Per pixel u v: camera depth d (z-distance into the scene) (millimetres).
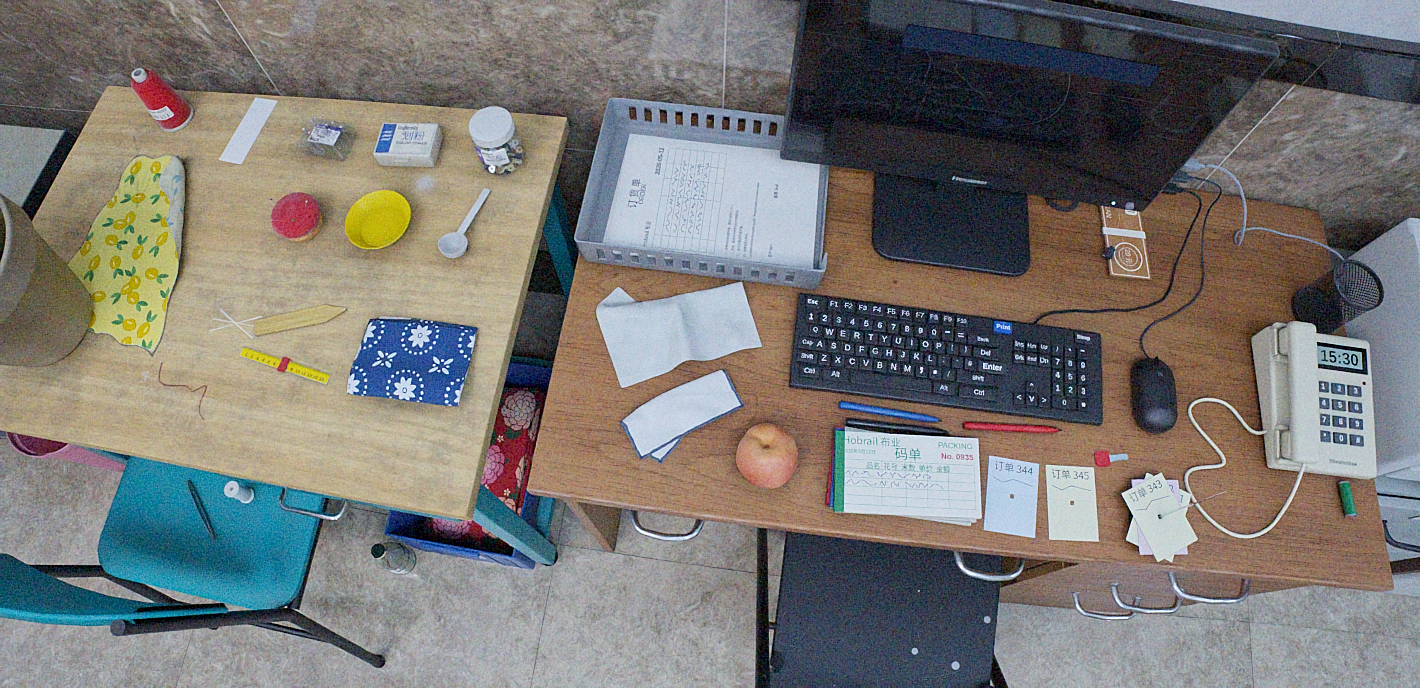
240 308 1078
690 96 1213
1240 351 1081
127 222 1139
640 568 1695
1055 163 1009
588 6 1063
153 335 1062
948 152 1028
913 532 985
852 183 1190
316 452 996
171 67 1285
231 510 1283
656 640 1635
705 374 1070
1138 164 978
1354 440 990
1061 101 901
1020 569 1037
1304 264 1140
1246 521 982
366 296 1085
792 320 1101
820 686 1182
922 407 1051
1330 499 991
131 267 1107
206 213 1143
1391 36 889
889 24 840
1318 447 955
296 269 1103
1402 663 1581
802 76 940
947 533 984
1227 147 1105
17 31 1234
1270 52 771
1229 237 1158
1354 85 935
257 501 1290
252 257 1111
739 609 1660
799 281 1097
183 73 1298
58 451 1515
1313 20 890
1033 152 997
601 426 1042
